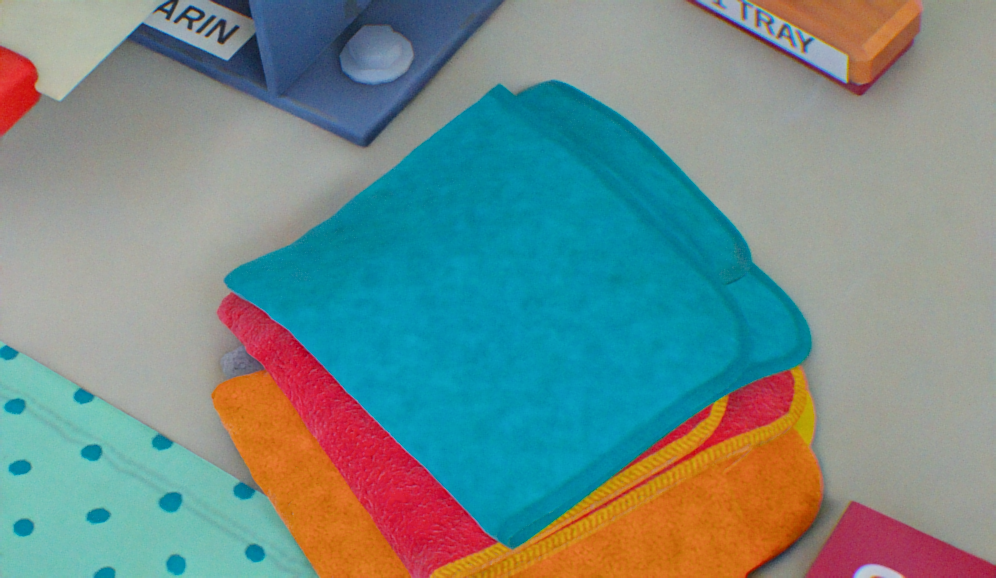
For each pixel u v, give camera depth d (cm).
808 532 52.2
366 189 58.7
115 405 58.0
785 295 56.1
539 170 56.9
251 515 55.1
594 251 54.8
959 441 52.9
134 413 57.7
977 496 51.9
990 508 51.7
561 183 56.4
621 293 53.9
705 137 60.0
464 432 52.0
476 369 53.2
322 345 54.2
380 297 55.0
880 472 52.8
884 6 59.4
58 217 62.2
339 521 52.9
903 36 59.5
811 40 59.6
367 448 52.9
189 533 55.1
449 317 54.3
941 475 52.5
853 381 54.5
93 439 57.3
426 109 62.3
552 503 51.1
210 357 58.4
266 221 60.8
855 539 50.2
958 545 51.2
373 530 52.6
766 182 58.8
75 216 62.1
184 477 56.1
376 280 55.4
